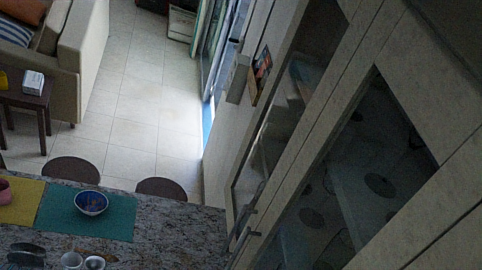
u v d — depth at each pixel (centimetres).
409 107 43.7
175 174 346.8
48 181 177.9
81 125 344.6
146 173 334.7
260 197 89.5
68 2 314.9
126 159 337.0
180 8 526.1
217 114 321.2
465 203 34.8
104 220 174.6
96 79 396.3
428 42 42.4
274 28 202.2
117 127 359.7
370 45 53.1
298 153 72.4
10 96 260.3
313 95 68.9
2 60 282.0
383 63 49.6
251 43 244.1
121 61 434.2
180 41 513.3
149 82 426.2
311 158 66.4
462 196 35.2
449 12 49.9
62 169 219.0
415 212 40.9
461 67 38.8
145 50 468.3
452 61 39.1
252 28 246.6
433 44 41.6
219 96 458.5
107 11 408.6
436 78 40.3
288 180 74.8
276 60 91.1
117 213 179.7
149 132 371.2
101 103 374.1
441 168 38.1
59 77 293.1
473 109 35.4
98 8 343.2
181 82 449.1
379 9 52.7
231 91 247.8
